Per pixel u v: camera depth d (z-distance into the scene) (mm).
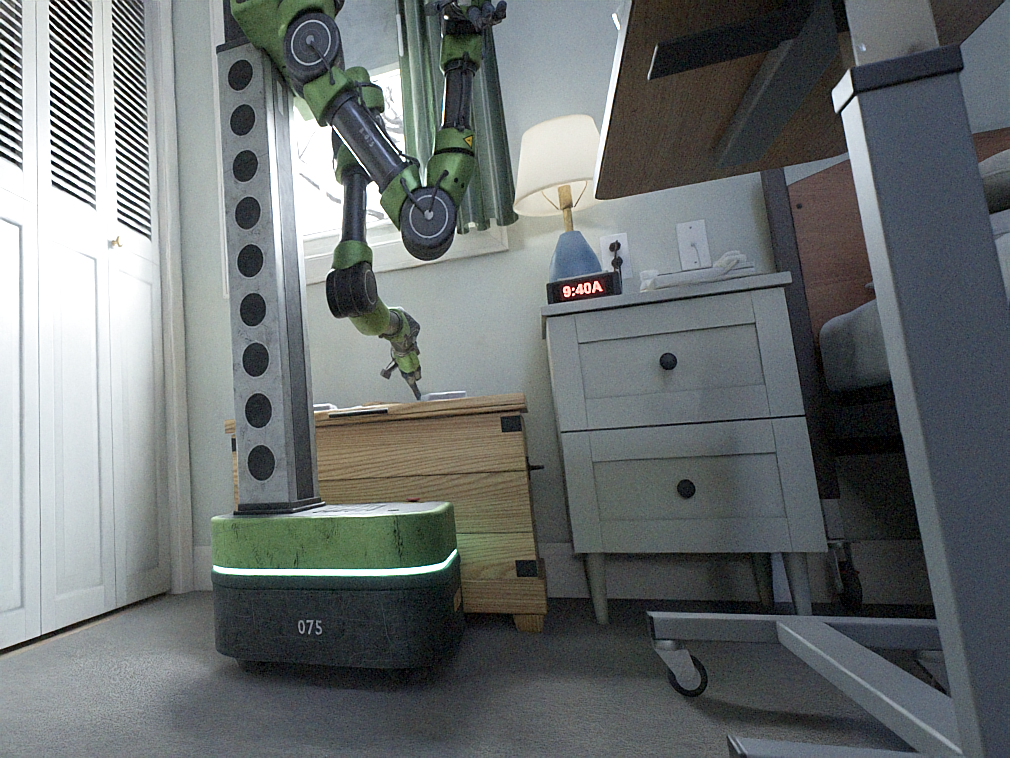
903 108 648
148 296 2606
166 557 2520
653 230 2090
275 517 1412
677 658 1184
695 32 841
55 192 2137
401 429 1858
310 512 1497
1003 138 1706
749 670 1303
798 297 1839
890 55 662
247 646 1393
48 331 2036
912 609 1695
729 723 1058
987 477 597
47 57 2171
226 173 1666
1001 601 585
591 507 1714
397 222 1383
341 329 2472
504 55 2335
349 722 1151
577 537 1719
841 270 1813
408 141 2372
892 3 665
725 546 1591
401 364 2065
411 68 2329
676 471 1653
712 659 1384
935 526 614
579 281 1819
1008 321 602
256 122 1648
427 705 1211
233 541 1436
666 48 799
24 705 1336
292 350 1638
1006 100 1783
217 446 2629
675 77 940
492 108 2283
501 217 2227
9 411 1853
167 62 2858
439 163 1354
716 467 1621
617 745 1001
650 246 2089
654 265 2079
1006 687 578
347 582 1321
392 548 1307
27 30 2093
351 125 1424
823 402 1792
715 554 1929
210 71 2831
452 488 1786
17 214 1964
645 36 844
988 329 607
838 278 1813
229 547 1443
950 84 636
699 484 1631
